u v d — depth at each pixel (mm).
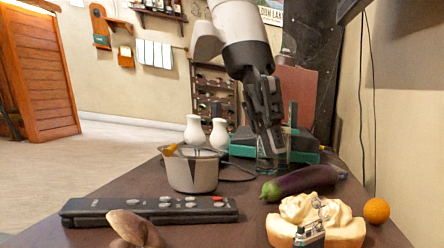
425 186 567
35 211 1511
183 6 3532
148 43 3544
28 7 2408
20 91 2373
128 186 472
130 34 3501
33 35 2467
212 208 393
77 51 3492
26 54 2406
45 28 2590
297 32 1285
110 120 3833
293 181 524
